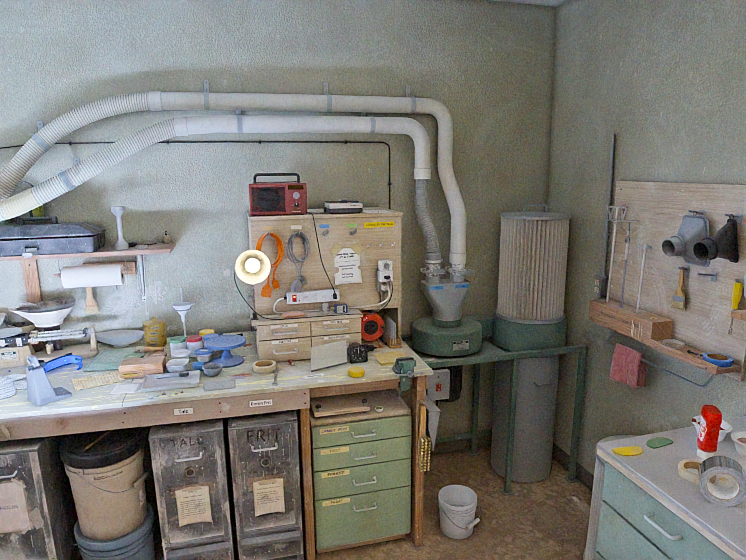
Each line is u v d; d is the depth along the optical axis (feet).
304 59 8.756
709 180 6.774
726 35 6.352
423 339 9.039
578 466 9.919
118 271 7.912
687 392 7.331
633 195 8.067
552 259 9.080
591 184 9.112
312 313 8.080
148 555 7.144
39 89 7.846
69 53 7.855
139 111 8.272
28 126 7.907
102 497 6.554
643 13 7.648
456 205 8.988
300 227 7.923
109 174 8.341
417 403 7.691
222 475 6.962
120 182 8.407
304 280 8.009
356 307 8.340
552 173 10.223
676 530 4.834
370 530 8.046
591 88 8.927
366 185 9.452
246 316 9.365
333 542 7.921
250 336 9.114
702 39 6.698
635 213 8.051
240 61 8.509
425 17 9.125
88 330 8.136
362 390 7.629
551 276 9.141
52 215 8.241
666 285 7.535
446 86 9.465
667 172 7.454
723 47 6.409
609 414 8.997
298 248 7.979
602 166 8.803
